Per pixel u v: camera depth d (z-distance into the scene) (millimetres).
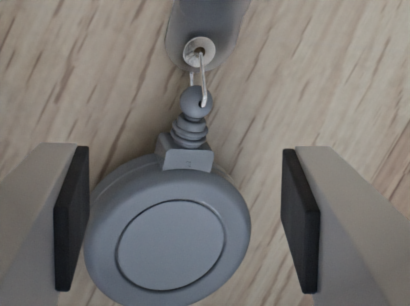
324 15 189
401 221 117
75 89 179
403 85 201
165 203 181
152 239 184
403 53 198
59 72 176
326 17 189
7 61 172
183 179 181
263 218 203
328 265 124
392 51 197
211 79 187
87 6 173
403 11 194
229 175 192
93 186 187
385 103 202
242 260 192
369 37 194
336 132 200
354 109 200
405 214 215
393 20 194
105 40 177
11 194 125
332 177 141
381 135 204
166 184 180
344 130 201
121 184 180
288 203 153
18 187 129
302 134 198
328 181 138
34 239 113
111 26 176
